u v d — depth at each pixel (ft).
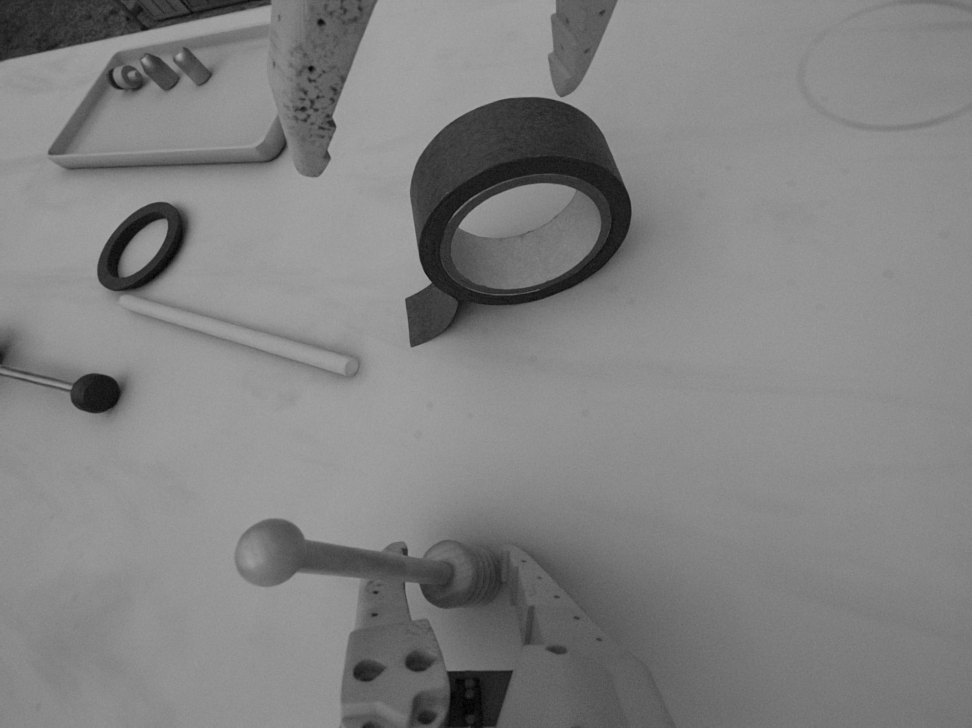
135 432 0.919
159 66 1.343
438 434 0.710
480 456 0.676
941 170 0.618
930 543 0.486
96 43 1.736
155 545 0.803
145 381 0.965
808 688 0.475
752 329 0.621
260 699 0.649
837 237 0.629
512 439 0.670
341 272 0.901
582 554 0.587
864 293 0.593
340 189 0.991
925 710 0.444
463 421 0.705
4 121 1.742
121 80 1.416
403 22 1.145
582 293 0.720
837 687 0.469
